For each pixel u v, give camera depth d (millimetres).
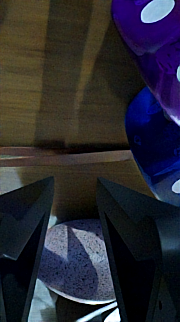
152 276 88
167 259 57
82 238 178
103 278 163
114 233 104
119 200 98
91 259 168
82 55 140
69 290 164
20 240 76
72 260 168
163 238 59
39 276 172
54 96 150
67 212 205
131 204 93
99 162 179
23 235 80
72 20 131
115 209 97
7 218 66
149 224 66
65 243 176
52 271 167
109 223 108
